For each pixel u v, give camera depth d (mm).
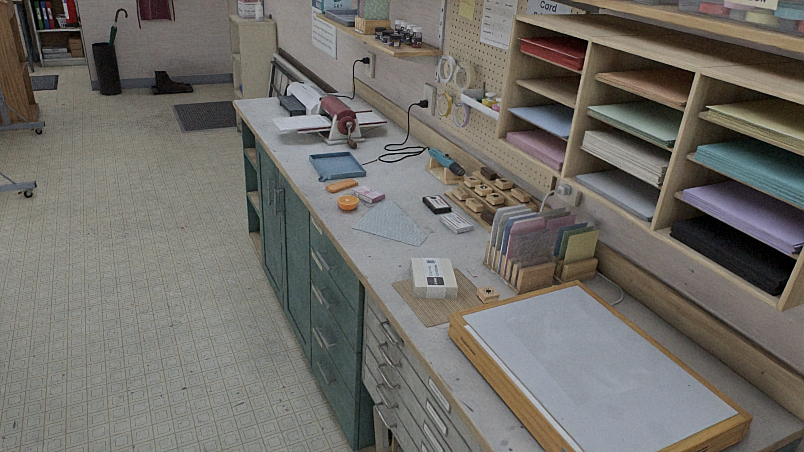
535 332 1306
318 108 2592
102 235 3368
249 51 4451
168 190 3942
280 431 2193
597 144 1255
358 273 1626
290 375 2460
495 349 1245
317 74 3776
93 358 2471
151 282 2988
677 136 1052
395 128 2703
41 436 2098
